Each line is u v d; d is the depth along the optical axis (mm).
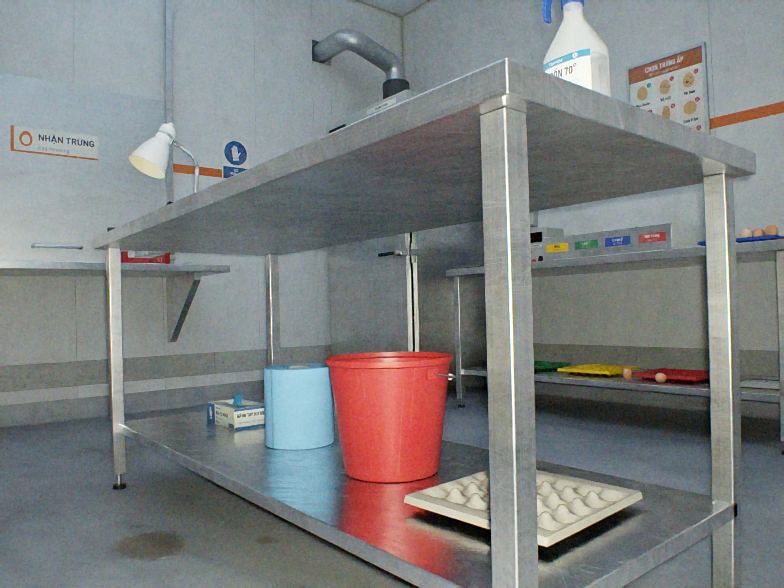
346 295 4219
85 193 3418
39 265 2812
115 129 3528
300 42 4383
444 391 1318
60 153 3338
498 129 696
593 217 3649
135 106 3603
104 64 3528
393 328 3825
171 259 3690
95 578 1320
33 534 1592
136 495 1938
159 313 3704
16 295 3219
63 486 2049
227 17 4027
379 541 943
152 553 1460
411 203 1324
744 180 2977
